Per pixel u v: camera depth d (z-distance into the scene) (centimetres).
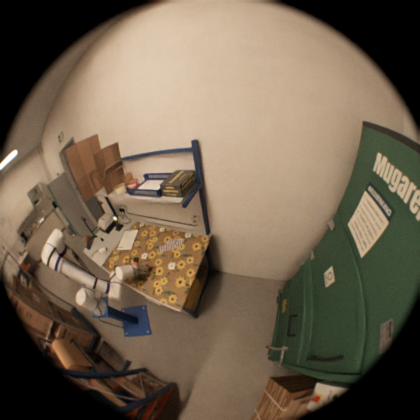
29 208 142.1
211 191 106.7
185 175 86.7
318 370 19.7
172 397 45.2
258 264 155.0
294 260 132.8
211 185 103.1
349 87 24.7
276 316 119.2
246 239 131.2
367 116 29.2
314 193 80.3
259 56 35.9
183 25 22.5
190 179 89.1
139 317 134.7
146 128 83.4
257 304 147.5
